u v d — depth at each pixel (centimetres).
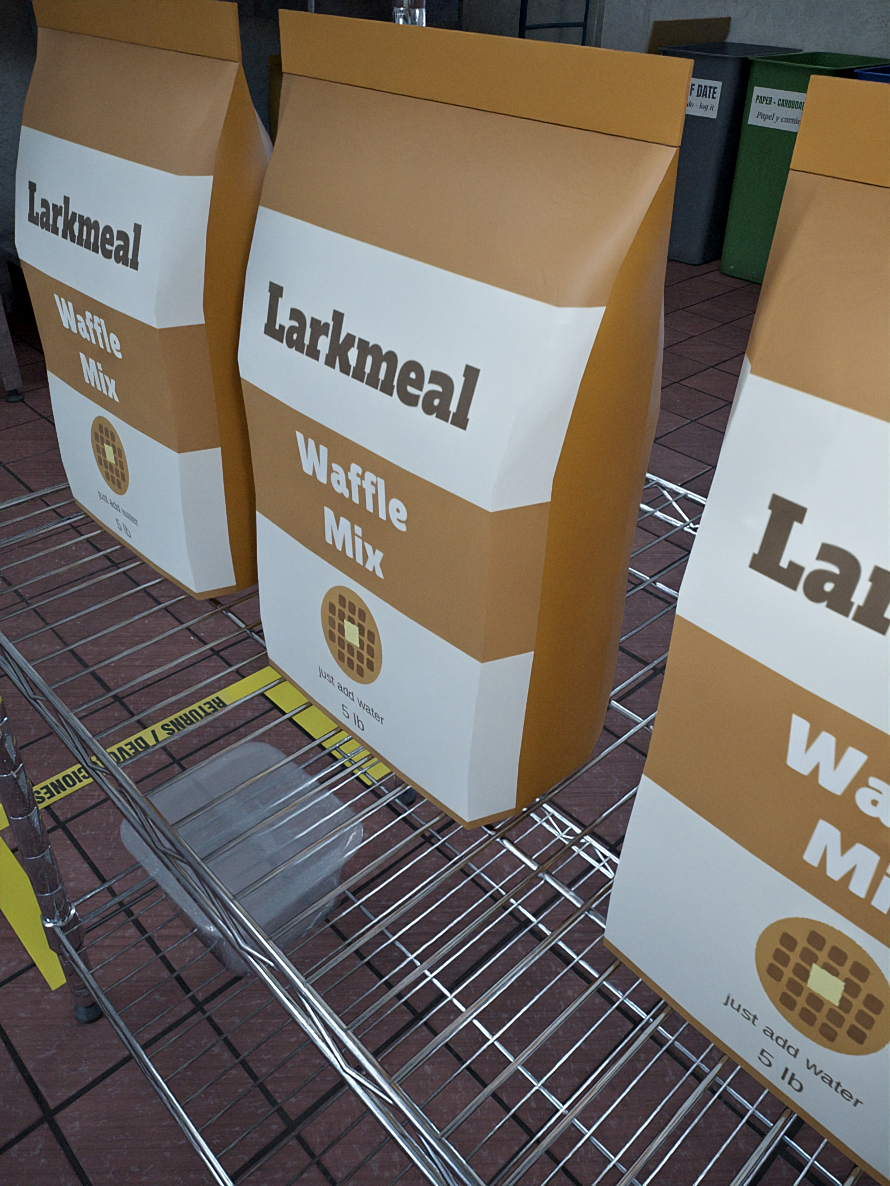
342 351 35.1
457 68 31.3
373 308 33.8
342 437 36.3
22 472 183.2
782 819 27.2
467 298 30.9
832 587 23.5
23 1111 85.2
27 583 55.9
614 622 41.0
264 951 36.4
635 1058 90.7
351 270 34.5
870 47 283.7
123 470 54.3
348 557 39.8
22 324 250.0
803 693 24.8
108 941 99.6
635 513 38.4
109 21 46.0
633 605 152.6
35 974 96.2
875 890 25.7
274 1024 92.6
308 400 37.0
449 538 34.0
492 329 30.3
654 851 31.9
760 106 273.5
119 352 49.1
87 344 51.7
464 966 98.4
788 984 29.3
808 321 23.7
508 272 29.8
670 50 284.9
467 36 30.5
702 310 275.0
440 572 35.3
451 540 34.0
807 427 23.7
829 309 23.4
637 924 34.1
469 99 31.4
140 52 44.8
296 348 37.0
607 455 33.7
